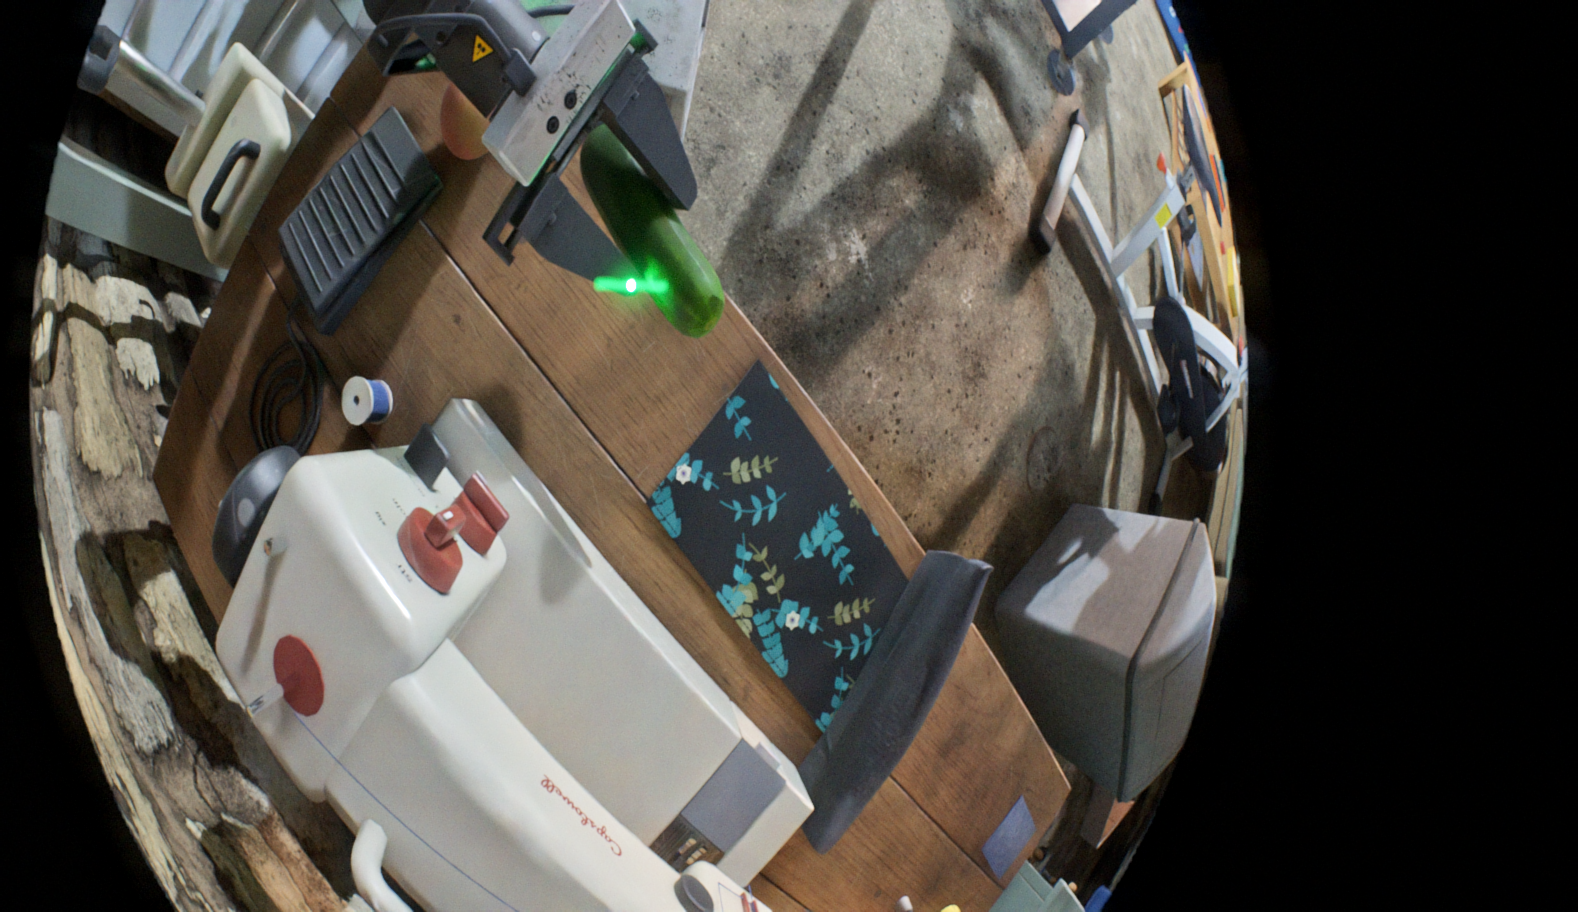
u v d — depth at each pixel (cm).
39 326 28.7
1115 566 86.9
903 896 47.4
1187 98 51.8
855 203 125.1
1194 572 54.2
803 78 125.9
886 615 48.1
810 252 124.8
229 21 69.4
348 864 48.8
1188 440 104.1
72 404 38.7
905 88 126.0
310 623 22.4
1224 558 80.2
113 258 65.0
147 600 42.4
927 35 126.5
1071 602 94.1
